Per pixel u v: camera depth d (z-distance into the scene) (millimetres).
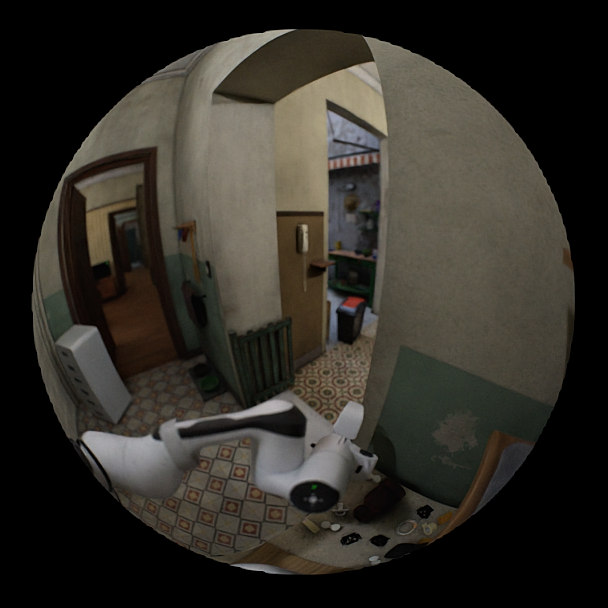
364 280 4039
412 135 260
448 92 157
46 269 801
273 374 1676
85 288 1497
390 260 380
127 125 975
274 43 342
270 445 275
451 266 294
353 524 360
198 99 875
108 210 3680
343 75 1366
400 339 408
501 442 182
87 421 1045
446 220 277
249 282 1322
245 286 1310
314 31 230
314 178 1607
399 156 295
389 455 506
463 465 312
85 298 1430
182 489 872
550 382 148
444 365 340
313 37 296
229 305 1266
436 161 251
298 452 288
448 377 337
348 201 3622
